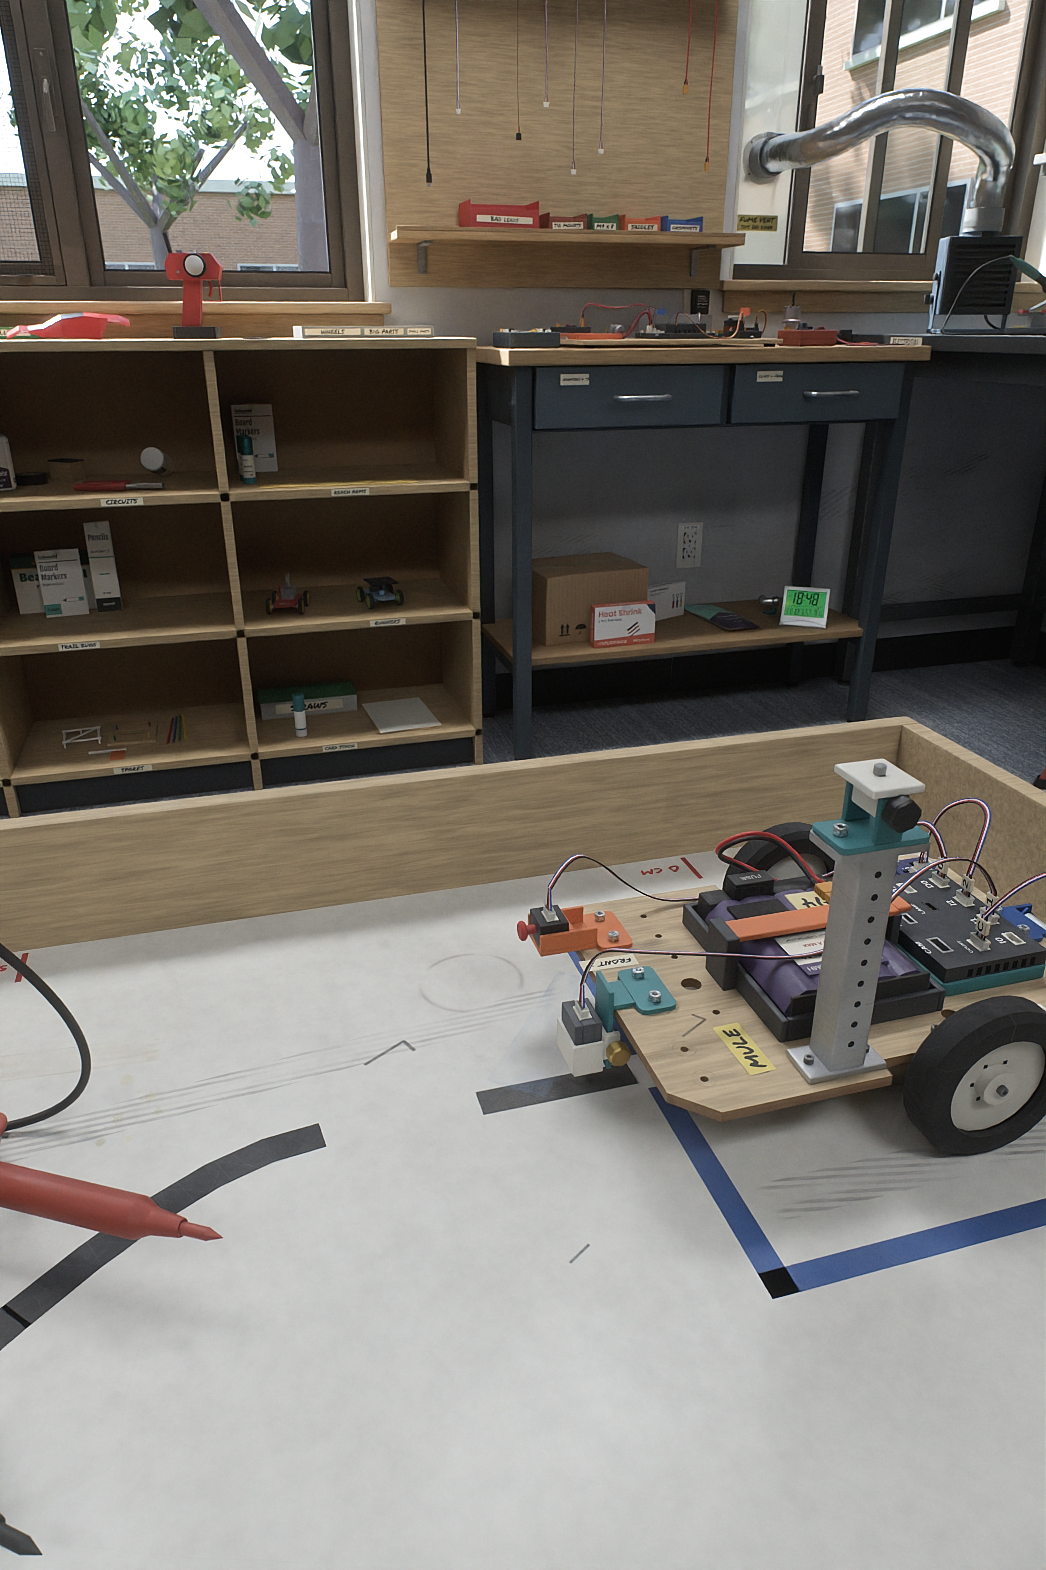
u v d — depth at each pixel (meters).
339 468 2.293
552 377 2.012
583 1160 0.537
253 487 2.026
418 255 2.192
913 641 2.961
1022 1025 0.505
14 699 2.180
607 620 2.312
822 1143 0.548
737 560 2.706
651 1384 0.424
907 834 0.466
